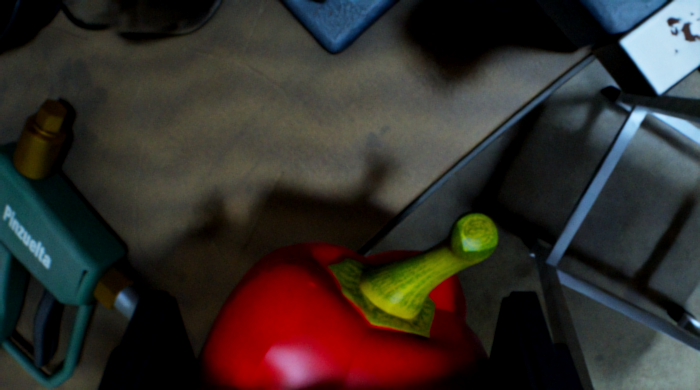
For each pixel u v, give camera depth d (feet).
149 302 0.303
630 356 4.269
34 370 0.701
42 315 0.641
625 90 0.327
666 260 3.972
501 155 3.569
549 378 0.336
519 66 0.659
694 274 4.037
